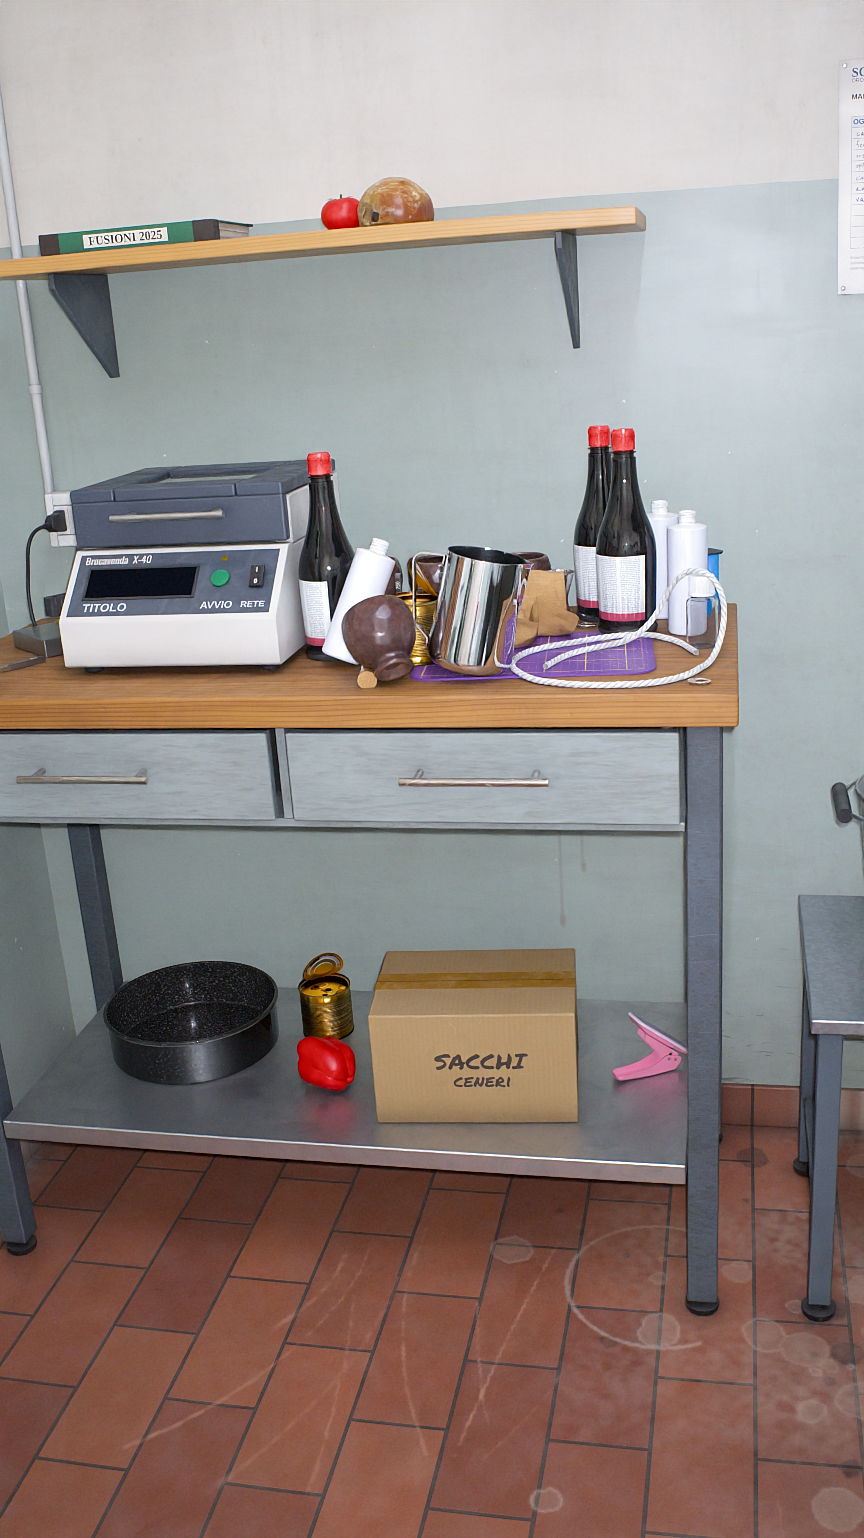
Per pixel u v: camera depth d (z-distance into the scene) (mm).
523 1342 1822
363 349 1997
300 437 2058
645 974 2227
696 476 1960
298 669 1780
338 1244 2045
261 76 1901
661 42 1787
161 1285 1978
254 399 2053
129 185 1987
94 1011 2471
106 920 2327
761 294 1864
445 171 1894
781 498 1946
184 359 2055
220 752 1700
